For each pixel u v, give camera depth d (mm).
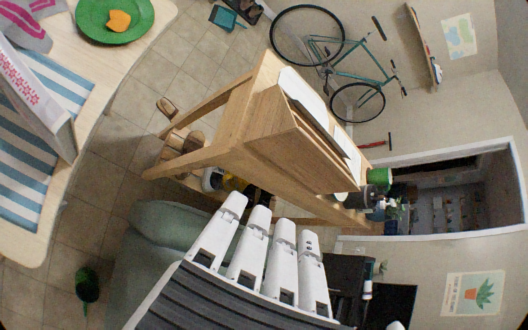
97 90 280
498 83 1342
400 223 3948
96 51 276
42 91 96
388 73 2205
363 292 1462
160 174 778
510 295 658
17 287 394
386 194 3969
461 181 3235
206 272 63
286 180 496
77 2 236
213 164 527
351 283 1510
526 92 859
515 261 763
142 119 1012
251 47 1695
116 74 305
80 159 761
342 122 2736
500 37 1008
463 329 832
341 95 2786
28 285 442
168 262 384
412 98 2224
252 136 400
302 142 359
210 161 513
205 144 1015
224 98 658
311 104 609
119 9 299
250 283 83
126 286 492
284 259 109
